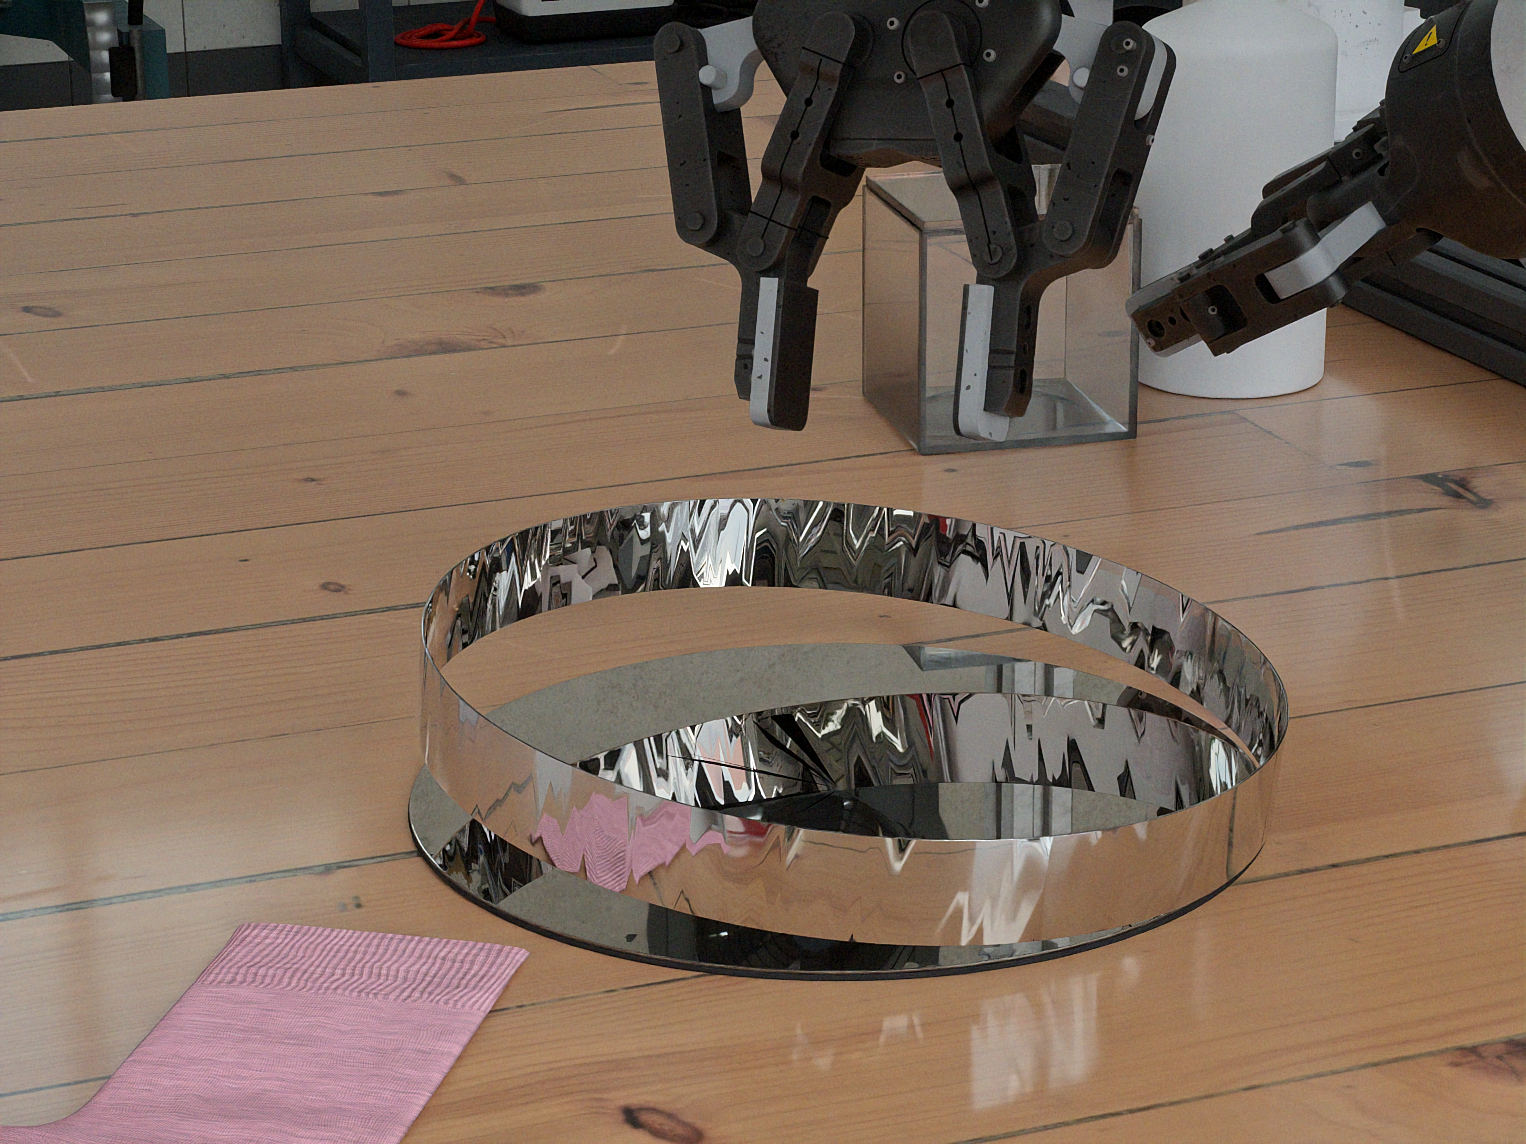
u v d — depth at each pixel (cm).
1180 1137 71.7
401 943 80.5
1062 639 100.2
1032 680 96.3
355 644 100.3
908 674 96.9
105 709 95.6
